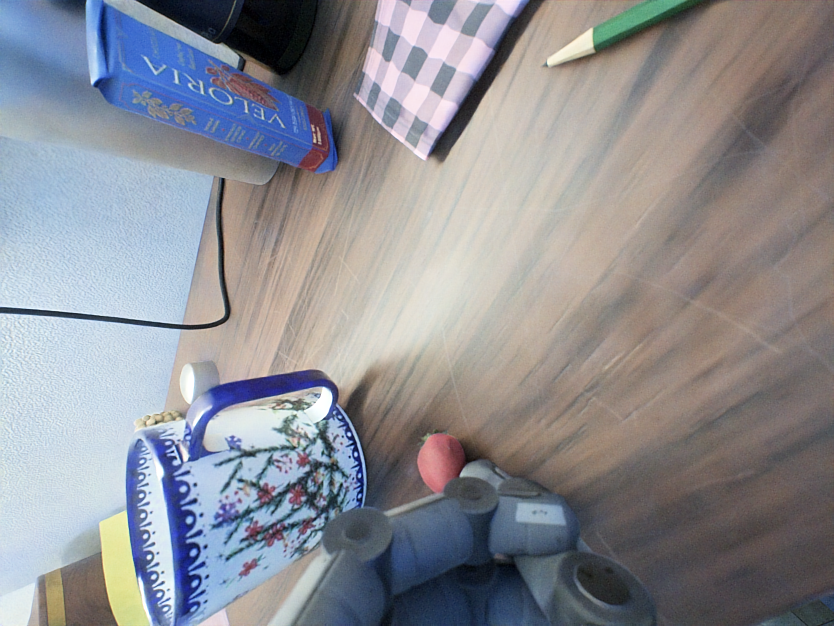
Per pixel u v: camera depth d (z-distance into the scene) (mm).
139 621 541
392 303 186
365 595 68
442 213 162
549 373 132
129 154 206
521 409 140
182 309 439
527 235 135
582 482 125
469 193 152
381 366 193
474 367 153
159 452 146
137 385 470
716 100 98
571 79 123
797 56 88
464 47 140
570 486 128
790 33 88
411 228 175
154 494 196
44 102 163
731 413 98
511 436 143
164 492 135
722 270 98
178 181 346
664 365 108
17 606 566
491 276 146
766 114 92
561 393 129
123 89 137
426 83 156
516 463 142
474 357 153
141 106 146
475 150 149
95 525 598
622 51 112
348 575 69
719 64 97
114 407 469
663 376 108
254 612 317
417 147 159
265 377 164
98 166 302
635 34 110
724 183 97
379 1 172
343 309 214
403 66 164
